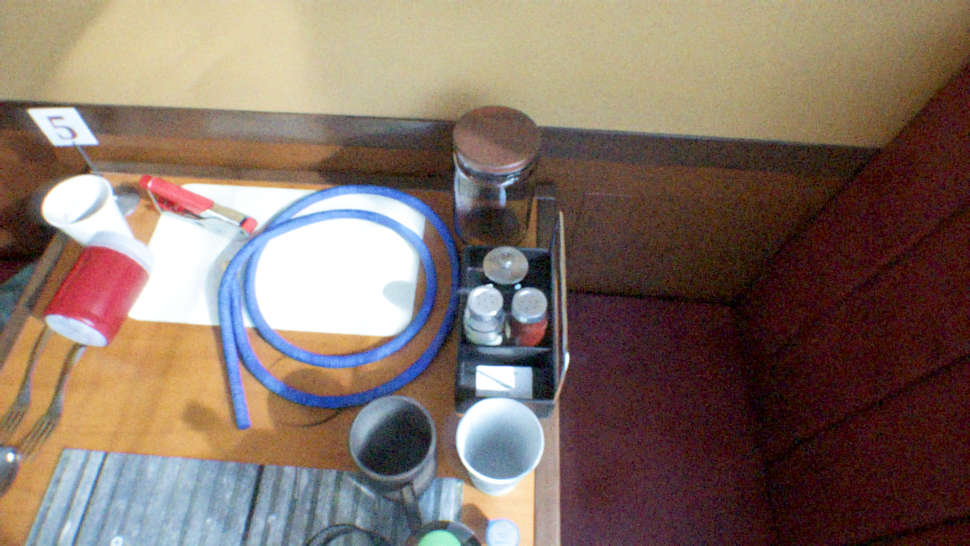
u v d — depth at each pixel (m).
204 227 0.794
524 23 0.664
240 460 0.641
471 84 0.739
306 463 0.640
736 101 0.734
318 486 0.625
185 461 0.636
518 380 0.680
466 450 0.600
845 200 0.819
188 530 0.599
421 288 0.761
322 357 0.693
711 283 1.076
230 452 0.645
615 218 0.936
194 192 0.766
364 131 0.810
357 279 0.763
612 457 0.945
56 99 0.798
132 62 0.740
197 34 0.700
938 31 0.634
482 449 0.646
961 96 0.651
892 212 0.731
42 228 1.057
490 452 0.644
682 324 1.083
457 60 0.711
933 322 0.651
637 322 1.079
